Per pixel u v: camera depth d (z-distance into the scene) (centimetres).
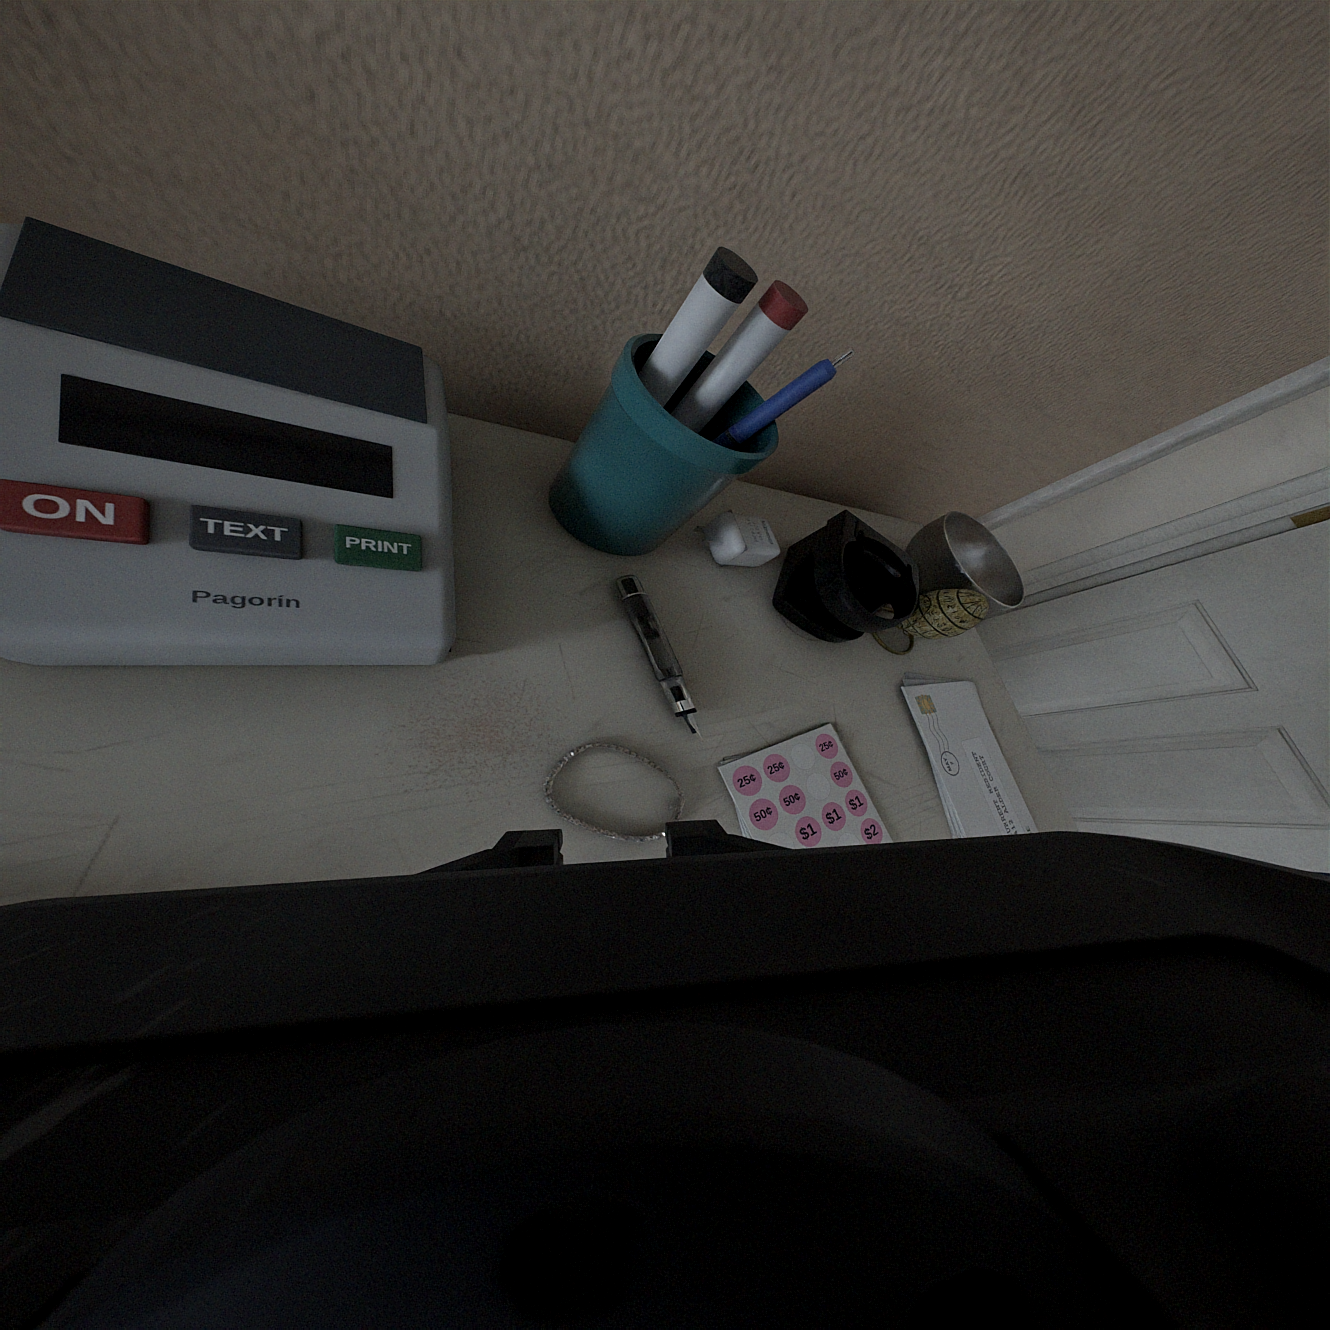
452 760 17.8
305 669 16.5
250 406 13.7
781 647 30.5
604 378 25.9
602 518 22.7
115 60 12.5
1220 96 17.8
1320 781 93.7
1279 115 18.8
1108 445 44.4
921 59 15.3
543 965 5.0
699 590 28.6
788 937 5.4
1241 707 100.7
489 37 13.2
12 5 11.4
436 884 7.2
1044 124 17.7
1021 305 26.0
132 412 12.3
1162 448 44.6
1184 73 16.9
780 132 16.5
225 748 14.6
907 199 19.4
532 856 11.0
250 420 13.6
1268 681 97.2
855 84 15.6
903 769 32.3
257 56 12.8
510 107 14.7
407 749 17.2
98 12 11.7
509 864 10.6
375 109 14.2
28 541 11.1
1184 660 106.6
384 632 15.0
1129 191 20.8
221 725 14.8
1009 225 21.3
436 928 5.8
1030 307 26.2
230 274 17.8
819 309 23.9
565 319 22.0
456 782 17.6
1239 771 102.3
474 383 24.7
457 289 19.8
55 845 12.2
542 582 23.0
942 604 32.9
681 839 11.4
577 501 22.6
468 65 13.6
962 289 24.3
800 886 6.8
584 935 5.6
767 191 18.2
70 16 11.7
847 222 19.9
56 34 11.9
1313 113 18.9
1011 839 8.6
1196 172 20.5
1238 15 15.6
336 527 14.3
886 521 46.3
